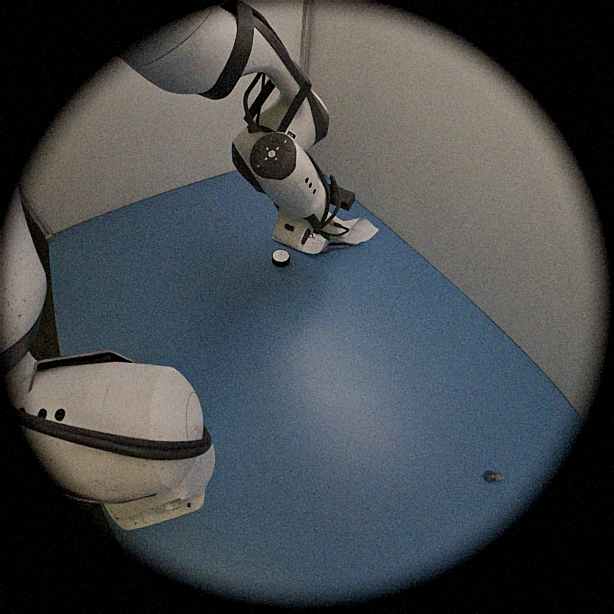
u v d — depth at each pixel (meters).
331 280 0.729
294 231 0.499
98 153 0.689
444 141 0.589
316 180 0.420
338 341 0.626
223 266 0.730
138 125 0.701
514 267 0.581
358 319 0.664
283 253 0.743
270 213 0.869
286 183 0.375
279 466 0.474
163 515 0.403
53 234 0.760
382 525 0.426
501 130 0.474
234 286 0.694
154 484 0.163
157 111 0.704
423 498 0.453
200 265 0.726
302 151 0.371
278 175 0.365
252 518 0.422
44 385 0.164
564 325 0.526
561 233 0.463
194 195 0.900
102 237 0.764
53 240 0.745
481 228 0.612
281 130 0.395
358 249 0.804
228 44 0.233
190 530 0.402
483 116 0.490
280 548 0.399
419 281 0.749
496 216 0.568
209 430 0.499
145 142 0.748
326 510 0.437
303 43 0.758
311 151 1.027
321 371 0.582
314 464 0.480
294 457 0.484
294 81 0.337
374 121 0.725
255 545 0.399
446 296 0.726
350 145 0.845
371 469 0.480
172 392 0.187
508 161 0.493
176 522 0.406
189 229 0.803
